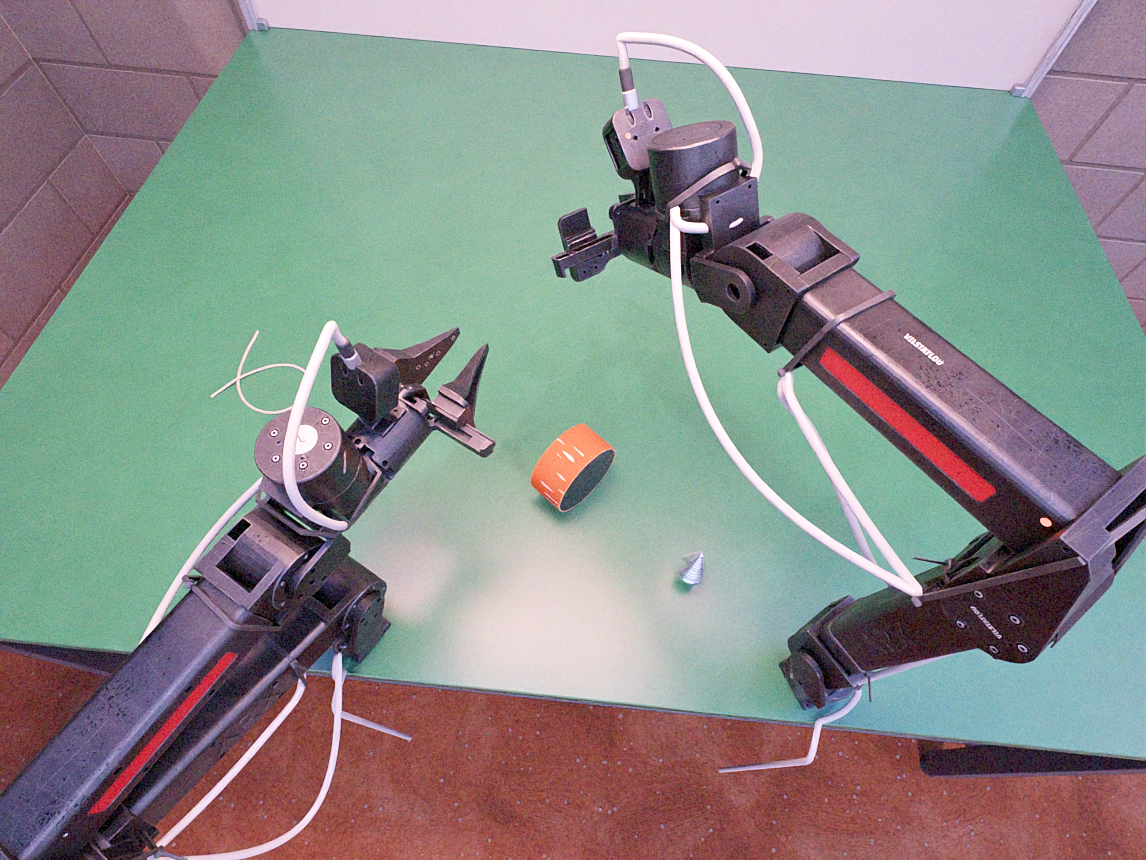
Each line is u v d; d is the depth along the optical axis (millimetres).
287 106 1188
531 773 1320
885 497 805
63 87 1611
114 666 1027
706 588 735
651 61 1312
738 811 1297
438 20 1286
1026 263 1038
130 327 903
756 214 436
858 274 387
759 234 401
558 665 685
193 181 1069
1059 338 955
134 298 931
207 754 494
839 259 387
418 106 1202
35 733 1325
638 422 850
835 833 1283
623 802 1298
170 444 808
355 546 746
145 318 913
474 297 956
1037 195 1130
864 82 1300
